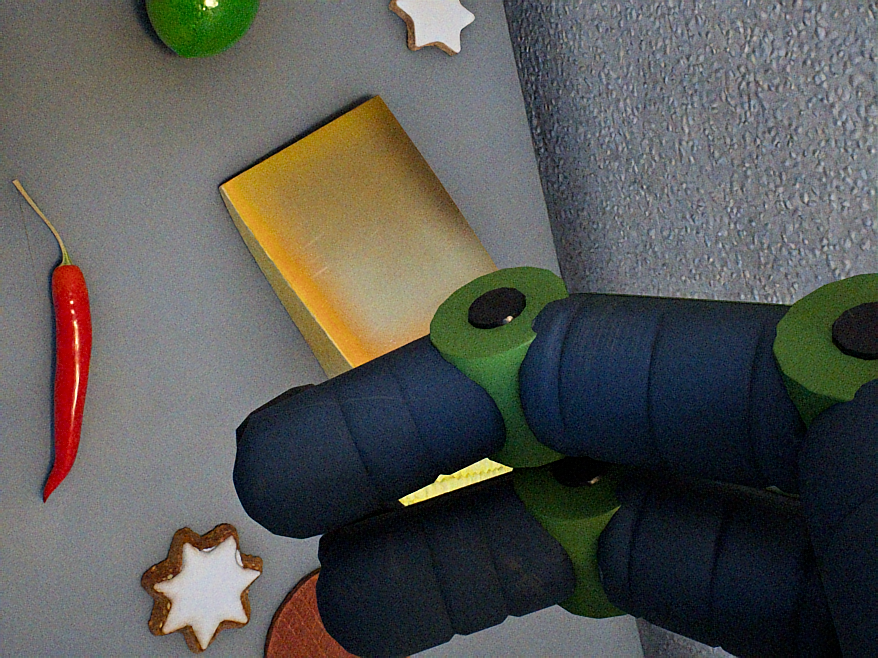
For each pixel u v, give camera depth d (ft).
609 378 0.320
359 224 1.883
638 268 2.152
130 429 1.762
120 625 1.749
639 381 0.315
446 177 2.089
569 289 2.357
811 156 1.742
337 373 1.888
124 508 1.755
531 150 2.198
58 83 1.718
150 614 1.774
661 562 0.336
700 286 2.020
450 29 2.063
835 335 0.289
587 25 2.104
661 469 0.330
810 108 1.722
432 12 2.043
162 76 1.803
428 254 1.915
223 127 1.855
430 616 0.353
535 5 2.220
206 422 1.827
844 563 0.245
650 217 2.087
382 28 2.023
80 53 1.736
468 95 2.121
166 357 1.794
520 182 2.182
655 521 0.341
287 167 1.870
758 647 0.324
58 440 1.672
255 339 1.875
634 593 0.345
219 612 1.799
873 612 0.230
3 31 1.679
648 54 1.986
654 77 1.987
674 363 0.310
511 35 2.310
